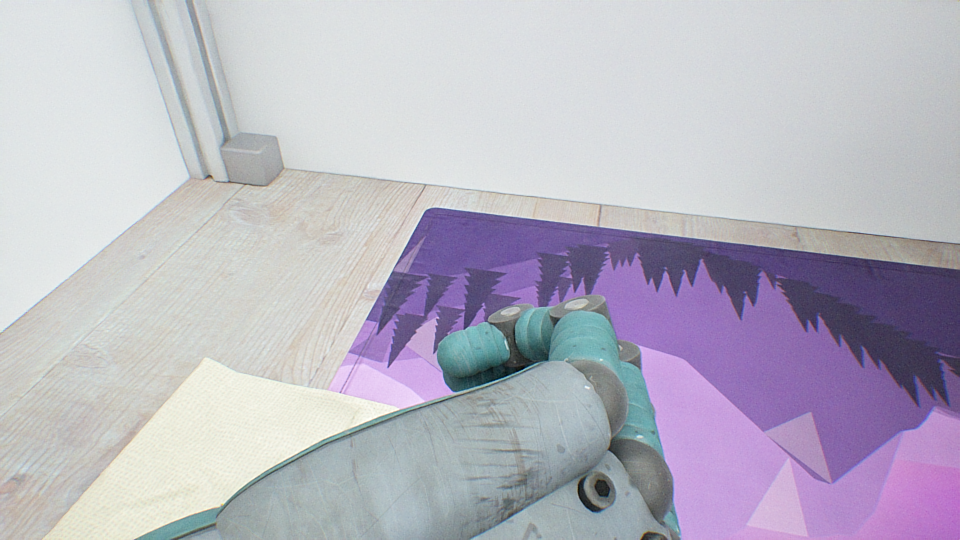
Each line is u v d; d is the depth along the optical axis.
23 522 0.316
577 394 0.102
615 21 0.460
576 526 0.099
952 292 0.454
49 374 0.395
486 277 0.467
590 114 0.507
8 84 0.406
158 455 0.338
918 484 0.329
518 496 0.095
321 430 0.350
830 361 0.399
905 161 0.476
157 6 0.501
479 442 0.094
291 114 0.570
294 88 0.553
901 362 0.399
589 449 0.101
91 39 0.463
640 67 0.476
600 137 0.517
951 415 0.365
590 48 0.476
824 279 0.465
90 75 0.467
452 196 0.567
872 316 0.433
